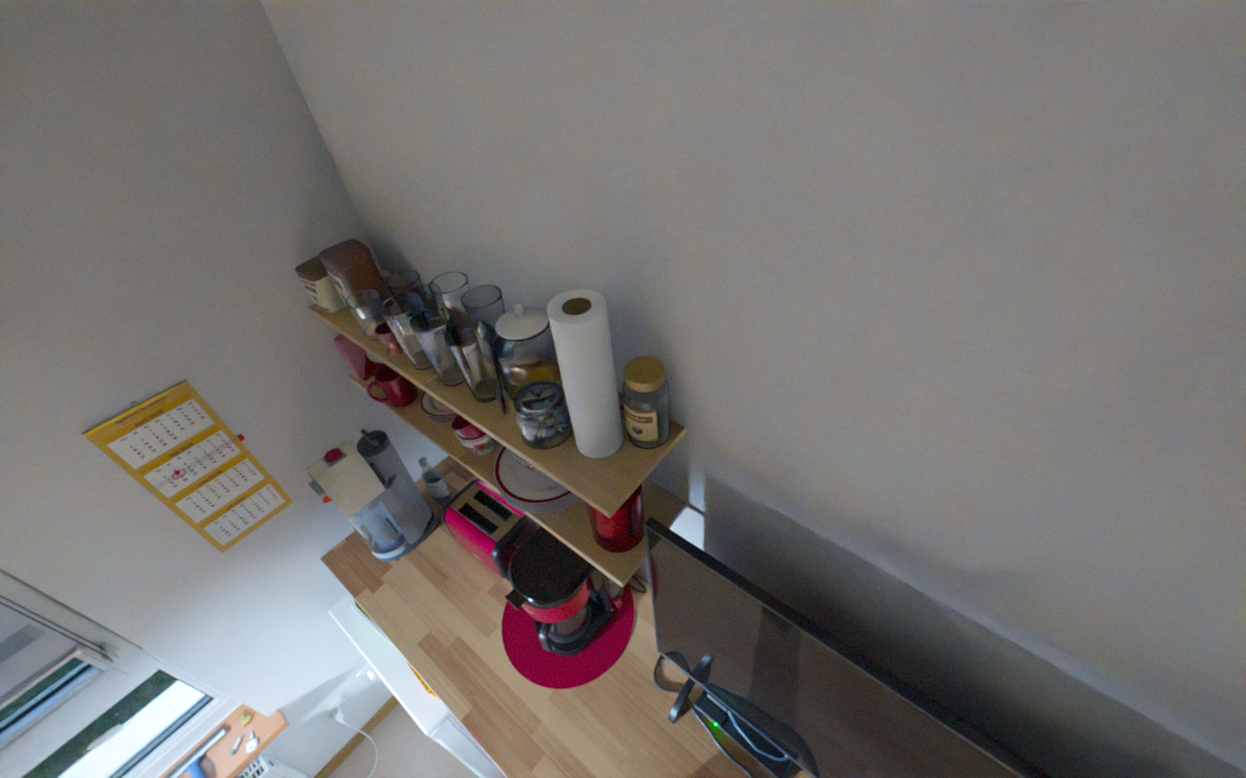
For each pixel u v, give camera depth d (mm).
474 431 1147
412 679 1486
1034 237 439
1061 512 564
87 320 1008
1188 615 539
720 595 877
